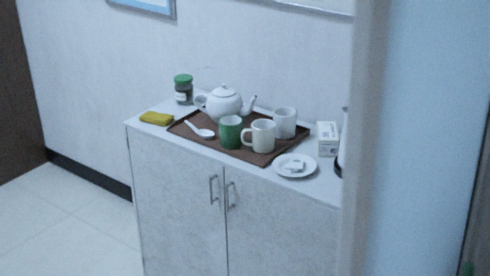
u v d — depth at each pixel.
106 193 3.289
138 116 2.295
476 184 1.398
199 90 2.495
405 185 0.977
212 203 2.062
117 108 2.959
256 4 2.169
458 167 1.233
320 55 2.085
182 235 2.307
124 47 2.736
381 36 0.709
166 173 2.211
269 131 1.974
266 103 2.331
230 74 2.389
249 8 2.196
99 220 3.073
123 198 3.235
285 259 1.989
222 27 2.316
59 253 2.850
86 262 2.789
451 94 1.045
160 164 2.212
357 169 0.772
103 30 2.782
